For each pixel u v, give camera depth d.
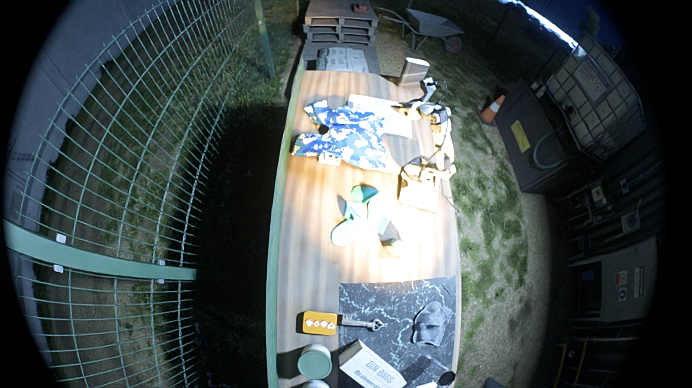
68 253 0.181
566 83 0.915
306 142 0.759
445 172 0.490
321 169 0.736
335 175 0.730
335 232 0.656
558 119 1.259
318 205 0.689
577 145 0.969
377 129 0.803
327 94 0.876
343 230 0.658
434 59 2.498
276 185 0.622
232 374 1.042
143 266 0.503
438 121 0.417
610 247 0.828
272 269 0.546
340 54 2.005
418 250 0.648
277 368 0.490
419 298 0.591
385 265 0.629
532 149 1.518
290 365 0.501
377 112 0.841
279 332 0.540
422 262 0.634
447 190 0.730
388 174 0.741
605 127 0.570
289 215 0.673
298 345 0.529
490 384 0.971
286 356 0.512
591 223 1.262
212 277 1.023
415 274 0.620
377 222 0.674
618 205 0.742
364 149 0.732
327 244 0.646
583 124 0.845
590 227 1.276
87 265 0.247
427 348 0.527
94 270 0.272
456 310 0.574
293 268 0.615
